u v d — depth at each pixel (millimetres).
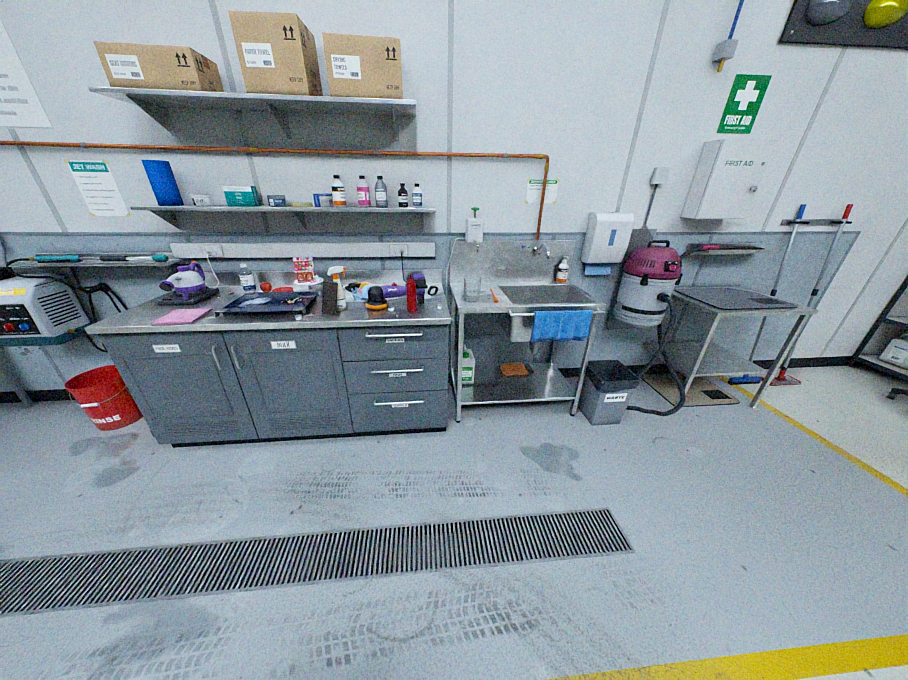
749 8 1743
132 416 2172
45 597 1272
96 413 2041
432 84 1759
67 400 2407
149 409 1766
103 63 1409
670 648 1145
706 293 2303
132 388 1702
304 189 1931
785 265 2479
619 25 1722
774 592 1309
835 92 1970
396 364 1790
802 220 2321
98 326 1511
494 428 2173
